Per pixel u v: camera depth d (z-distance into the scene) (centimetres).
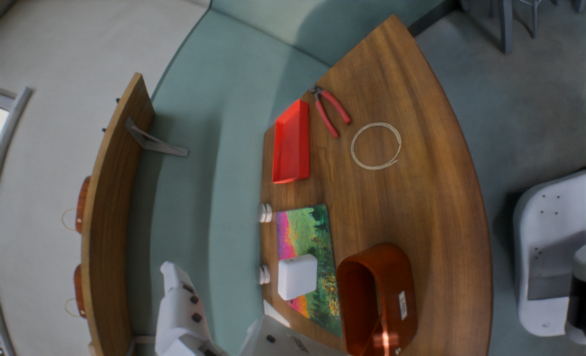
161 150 45.8
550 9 29.5
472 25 71.9
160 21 57.2
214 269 42.7
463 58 77.4
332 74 40.3
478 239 11.5
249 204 60.4
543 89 40.1
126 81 42.5
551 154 35.5
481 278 9.6
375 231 22.0
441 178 16.7
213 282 40.4
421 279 14.6
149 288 27.0
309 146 41.7
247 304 42.9
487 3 61.9
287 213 42.8
